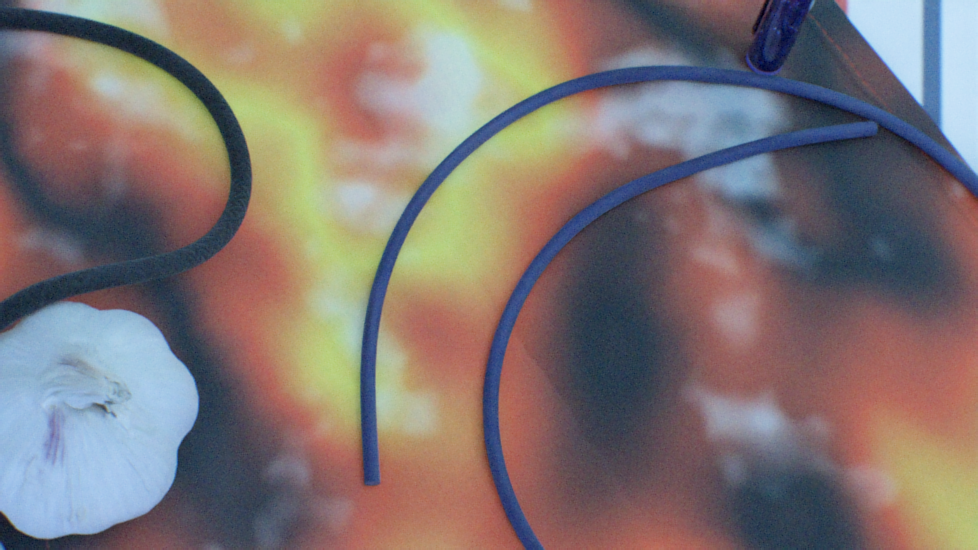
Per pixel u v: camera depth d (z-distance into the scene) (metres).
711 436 0.393
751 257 0.412
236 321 0.395
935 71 0.439
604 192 0.416
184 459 0.381
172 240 0.402
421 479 0.383
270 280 0.400
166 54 0.416
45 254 0.398
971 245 0.419
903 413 0.399
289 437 0.385
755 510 0.387
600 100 0.426
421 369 0.394
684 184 0.419
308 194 0.410
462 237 0.408
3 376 0.345
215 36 0.425
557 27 0.434
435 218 0.409
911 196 0.423
